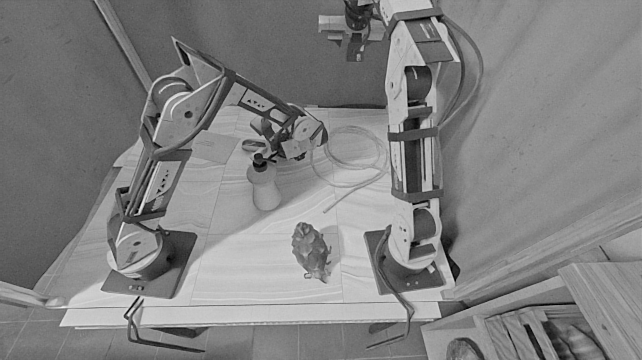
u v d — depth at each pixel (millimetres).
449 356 937
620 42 278
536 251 342
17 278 482
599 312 388
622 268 423
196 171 711
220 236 597
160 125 339
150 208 413
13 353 1038
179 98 332
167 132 352
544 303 635
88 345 1065
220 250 576
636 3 273
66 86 564
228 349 1078
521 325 612
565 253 316
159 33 718
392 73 411
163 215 438
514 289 937
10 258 467
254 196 612
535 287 538
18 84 473
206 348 1076
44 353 1043
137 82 795
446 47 363
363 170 739
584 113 315
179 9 665
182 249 558
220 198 660
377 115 898
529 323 586
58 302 486
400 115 419
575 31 328
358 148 794
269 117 454
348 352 1089
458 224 575
